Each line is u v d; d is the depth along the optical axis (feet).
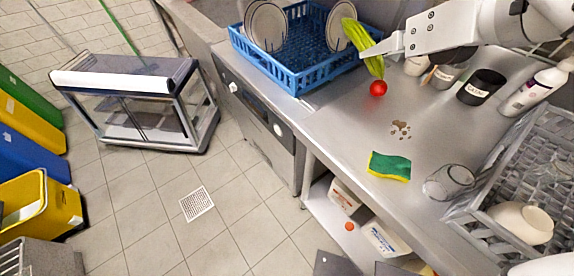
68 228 3.983
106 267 3.863
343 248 3.397
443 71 2.269
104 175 5.065
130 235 4.201
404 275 1.591
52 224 3.685
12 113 4.411
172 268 3.831
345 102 2.338
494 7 0.652
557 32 0.569
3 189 3.716
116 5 5.784
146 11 6.281
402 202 1.622
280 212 4.422
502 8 0.619
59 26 5.375
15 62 5.307
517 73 2.084
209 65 3.968
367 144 1.973
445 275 1.377
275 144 3.166
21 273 2.800
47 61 5.657
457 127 2.078
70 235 4.225
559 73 1.737
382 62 1.266
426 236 1.427
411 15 2.395
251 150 5.431
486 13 0.673
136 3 6.019
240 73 2.745
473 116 2.165
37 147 4.520
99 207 4.573
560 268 0.413
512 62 2.071
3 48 5.039
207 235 4.170
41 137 4.876
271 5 2.612
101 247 4.075
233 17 5.054
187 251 3.999
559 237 1.447
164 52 7.337
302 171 3.410
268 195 4.661
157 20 6.599
